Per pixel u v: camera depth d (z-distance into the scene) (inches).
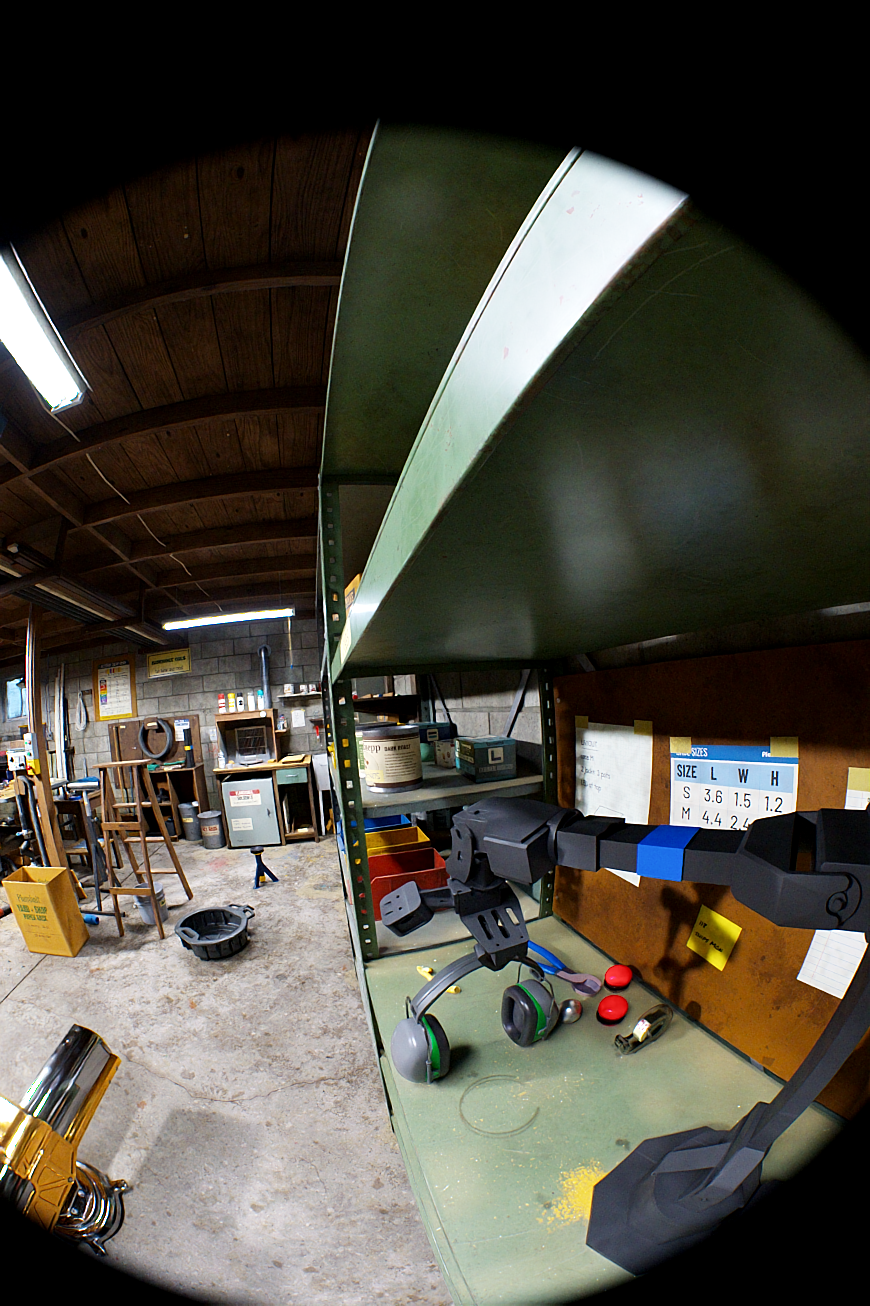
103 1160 12.44
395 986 23.40
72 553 73.18
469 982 22.92
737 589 7.55
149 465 51.39
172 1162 16.91
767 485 2.65
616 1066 11.83
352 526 35.29
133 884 102.74
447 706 57.48
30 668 76.05
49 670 146.40
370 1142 25.56
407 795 30.02
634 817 20.51
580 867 8.90
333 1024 49.92
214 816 142.14
